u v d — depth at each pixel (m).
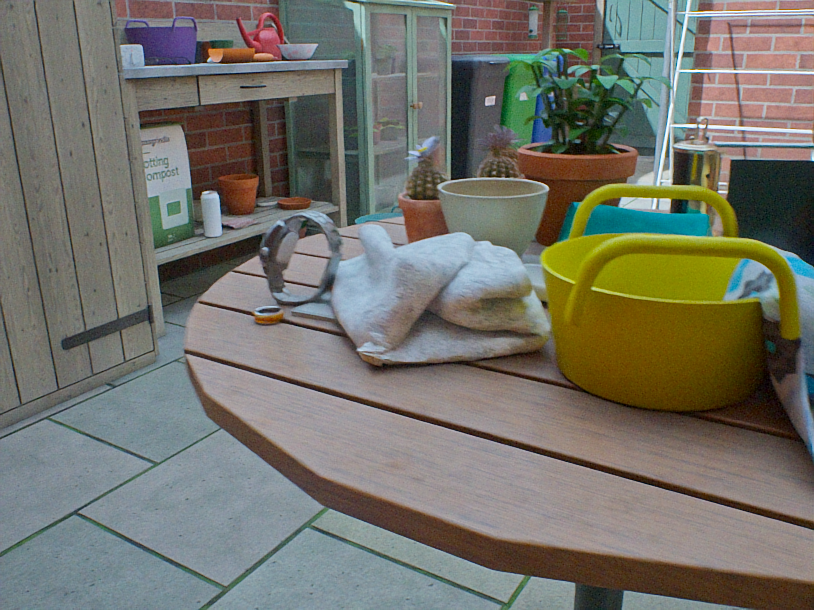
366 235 0.570
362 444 0.381
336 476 0.353
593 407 0.417
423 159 0.714
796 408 0.367
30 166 1.839
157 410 1.985
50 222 1.911
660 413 0.409
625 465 0.358
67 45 1.868
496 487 0.342
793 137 3.320
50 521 1.511
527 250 0.743
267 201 3.295
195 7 3.005
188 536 1.462
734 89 3.394
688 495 0.340
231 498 1.587
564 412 0.412
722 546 0.298
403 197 0.739
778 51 3.253
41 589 1.315
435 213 0.714
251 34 3.027
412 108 3.575
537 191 0.688
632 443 0.378
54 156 1.890
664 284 0.511
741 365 0.397
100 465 1.719
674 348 0.387
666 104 3.466
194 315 0.572
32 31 1.783
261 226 2.893
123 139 2.059
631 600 1.275
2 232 1.805
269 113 3.481
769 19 3.236
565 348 0.438
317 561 1.388
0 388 1.866
